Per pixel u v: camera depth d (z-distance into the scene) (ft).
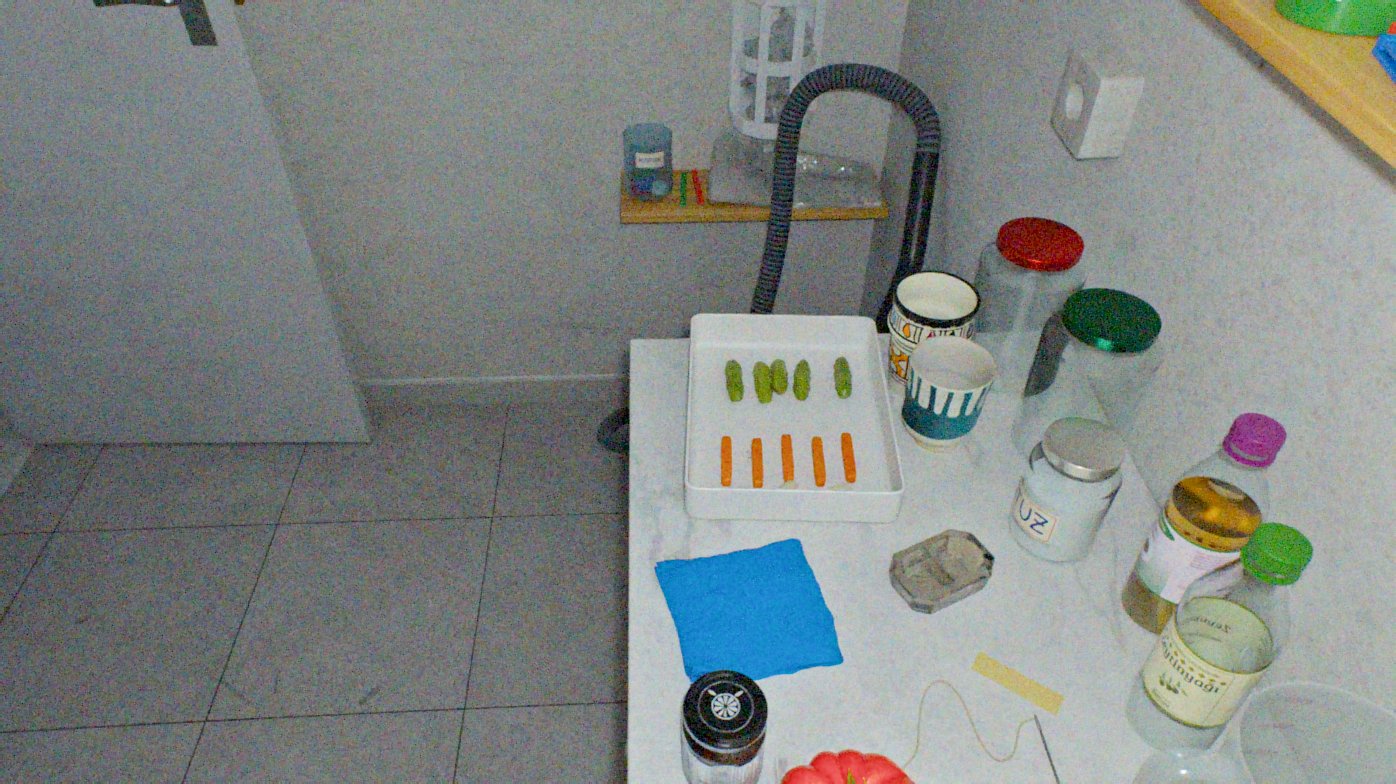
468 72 5.869
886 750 2.390
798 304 7.167
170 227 6.018
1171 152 2.886
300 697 5.755
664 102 6.052
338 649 5.996
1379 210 2.088
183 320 6.504
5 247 6.111
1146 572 2.559
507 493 6.956
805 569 2.768
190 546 6.589
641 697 2.491
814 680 2.531
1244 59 2.536
